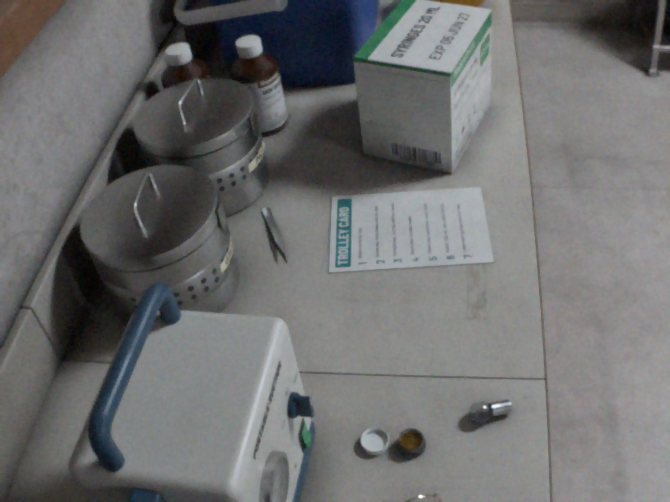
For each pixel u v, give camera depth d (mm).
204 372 619
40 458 808
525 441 763
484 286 917
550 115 2640
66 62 932
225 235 906
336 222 1023
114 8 1058
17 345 806
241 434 575
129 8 1109
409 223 1006
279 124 1176
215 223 868
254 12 1160
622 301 2017
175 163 981
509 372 826
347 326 897
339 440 790
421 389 824
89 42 990
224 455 562
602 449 1714
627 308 1998
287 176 1106
